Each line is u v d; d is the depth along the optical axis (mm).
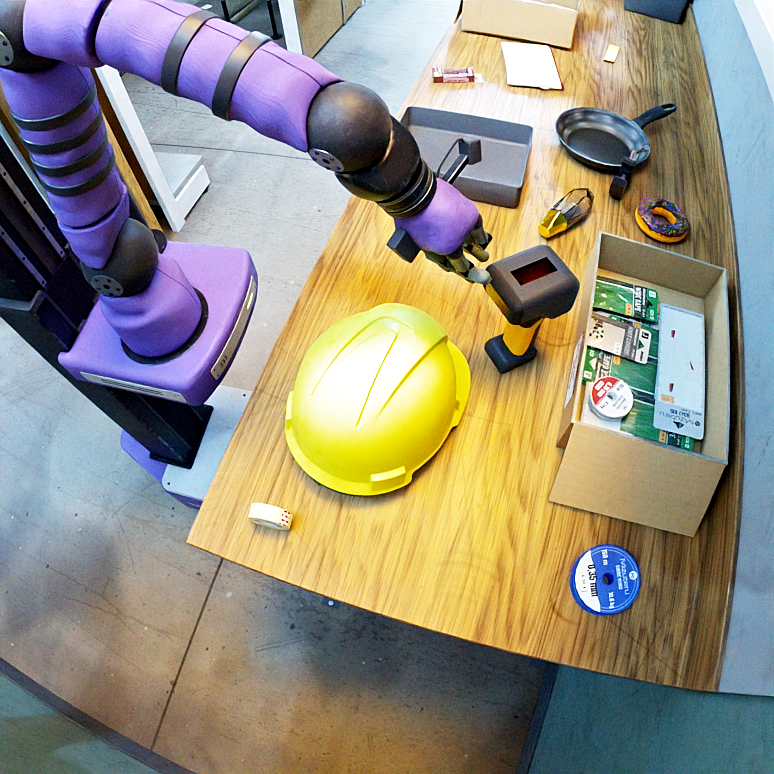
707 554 629
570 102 1087
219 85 357
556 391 758
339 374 592
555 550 656
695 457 615
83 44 333
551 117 1057
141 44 336
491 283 626
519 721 1260
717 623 540
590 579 615
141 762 1124
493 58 1180
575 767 840
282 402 764
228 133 2396
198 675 1334
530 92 1105
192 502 1370
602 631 605
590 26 1282
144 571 1471
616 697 799
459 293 841
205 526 684
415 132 1031
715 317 754
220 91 361
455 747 1236
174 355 810
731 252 783
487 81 1127
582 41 1234
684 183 961
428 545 666
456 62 1171
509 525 674
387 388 585
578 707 966
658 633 598
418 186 452
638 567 639
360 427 589
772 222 650
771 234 649
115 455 1646
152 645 1370
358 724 1273
